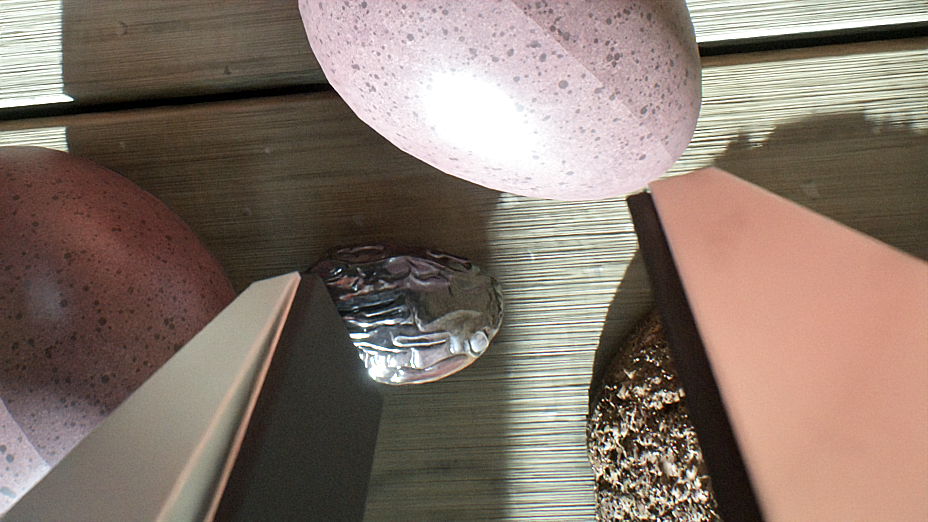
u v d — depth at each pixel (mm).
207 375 59
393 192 166
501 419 161
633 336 155
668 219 53
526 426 160
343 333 70
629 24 110
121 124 173
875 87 156
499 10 107
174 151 171
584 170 119
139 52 173
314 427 60
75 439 112
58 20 176
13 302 117
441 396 162
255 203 169
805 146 157
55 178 134
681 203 55
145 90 174
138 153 172
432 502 162
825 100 157
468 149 119
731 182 55
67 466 54
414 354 142
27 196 129
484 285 147
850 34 166
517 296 162
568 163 117
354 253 151
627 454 150
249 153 169
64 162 140
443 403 162
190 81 172
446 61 110
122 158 173
